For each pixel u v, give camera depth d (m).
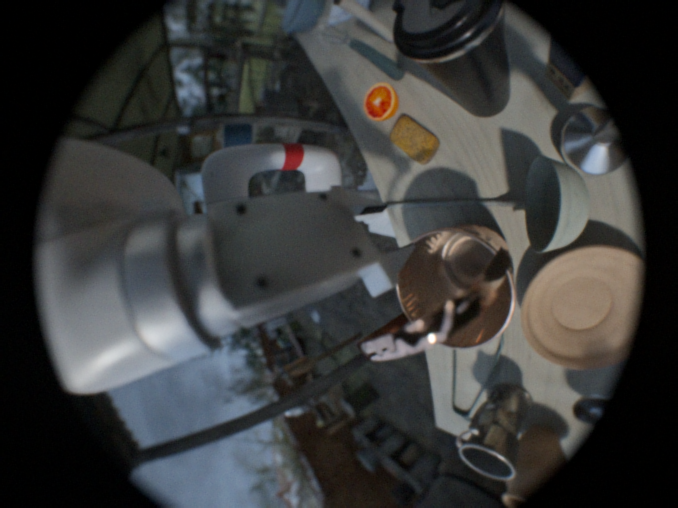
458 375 0.261
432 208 0.255
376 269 0.114
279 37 1.217
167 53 0.775
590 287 0.074
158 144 1.375
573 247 0.092
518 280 0.160
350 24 0.203
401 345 0.085
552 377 0.108
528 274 0.147
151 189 0.064
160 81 0.950
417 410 1.409
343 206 0.109
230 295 0.059
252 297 0.062
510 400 0.143
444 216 0.241
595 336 0.063
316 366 4.789
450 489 0.335
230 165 0.201
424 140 0.199
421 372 1.289
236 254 0.067
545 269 0.110
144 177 0.054
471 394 0.234
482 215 0.189
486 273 0.075
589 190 0.065
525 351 0.151
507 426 0.113
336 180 0.317
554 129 0.076
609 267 0.053
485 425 0.135
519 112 0.100
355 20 0.189
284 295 0.068
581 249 0.073
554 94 0.058
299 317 4.457
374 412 2.346
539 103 0.076
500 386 0.178
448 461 0.526
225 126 0.916
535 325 0.128
